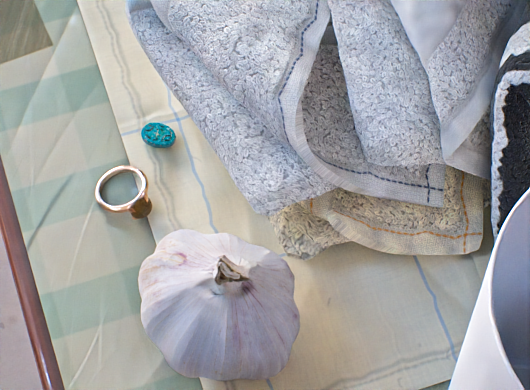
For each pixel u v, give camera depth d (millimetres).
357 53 420
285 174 417
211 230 461
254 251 415
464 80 412
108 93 485
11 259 456
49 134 478
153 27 439
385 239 442
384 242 441
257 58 409
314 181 420
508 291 377
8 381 1313
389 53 420
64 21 501
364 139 423
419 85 423
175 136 472
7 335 1335
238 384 435
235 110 423
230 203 466
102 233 460
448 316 448
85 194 467
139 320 445
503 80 403
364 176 427
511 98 406
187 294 402
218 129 423
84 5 503
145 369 438
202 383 435
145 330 416
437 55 411
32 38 497
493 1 431
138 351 440
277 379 436
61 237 459
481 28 422
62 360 438
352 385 436
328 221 440
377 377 437
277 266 414
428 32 410
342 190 444
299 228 437
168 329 405
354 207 442
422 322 447
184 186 469
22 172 470
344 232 432
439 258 458
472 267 456
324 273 454
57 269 453
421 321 447
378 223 443
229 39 413
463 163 425
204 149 475
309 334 444
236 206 465
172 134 471
